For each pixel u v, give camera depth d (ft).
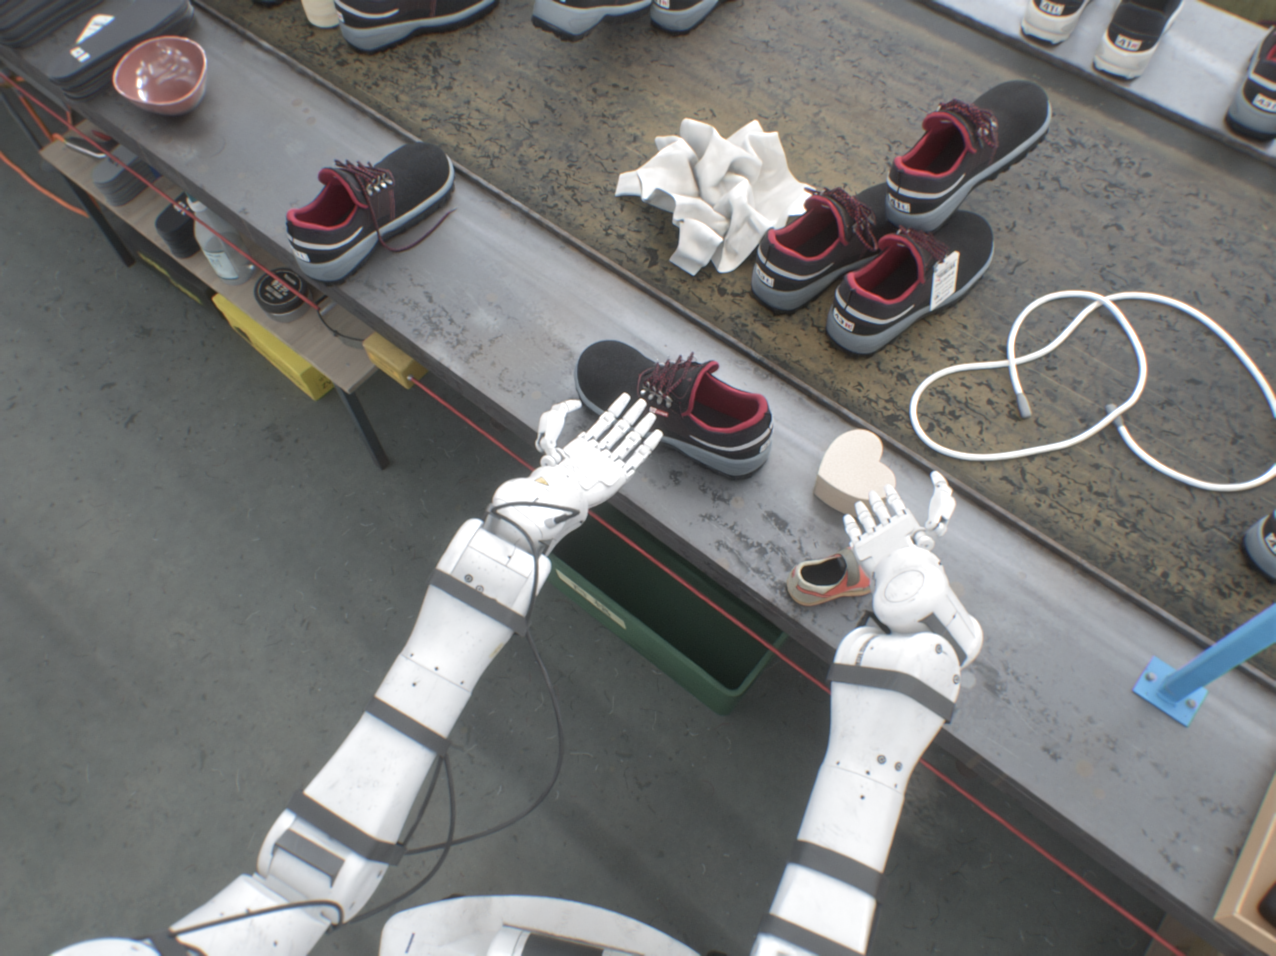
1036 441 4.563
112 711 6.656
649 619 6.805
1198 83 5.580
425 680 3.113
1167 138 5.397
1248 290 4.913
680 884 6.037
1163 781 3.853
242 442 7.595
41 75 6.011
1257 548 4.135
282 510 7.312
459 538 3.217
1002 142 4.669
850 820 2.977
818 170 5.377
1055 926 5.860
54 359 8.017
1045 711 3.993
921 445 4.574
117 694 6.709
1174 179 5.261
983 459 4.510
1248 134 5.336
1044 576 4.258
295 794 3.011
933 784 6.257
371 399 7.735
